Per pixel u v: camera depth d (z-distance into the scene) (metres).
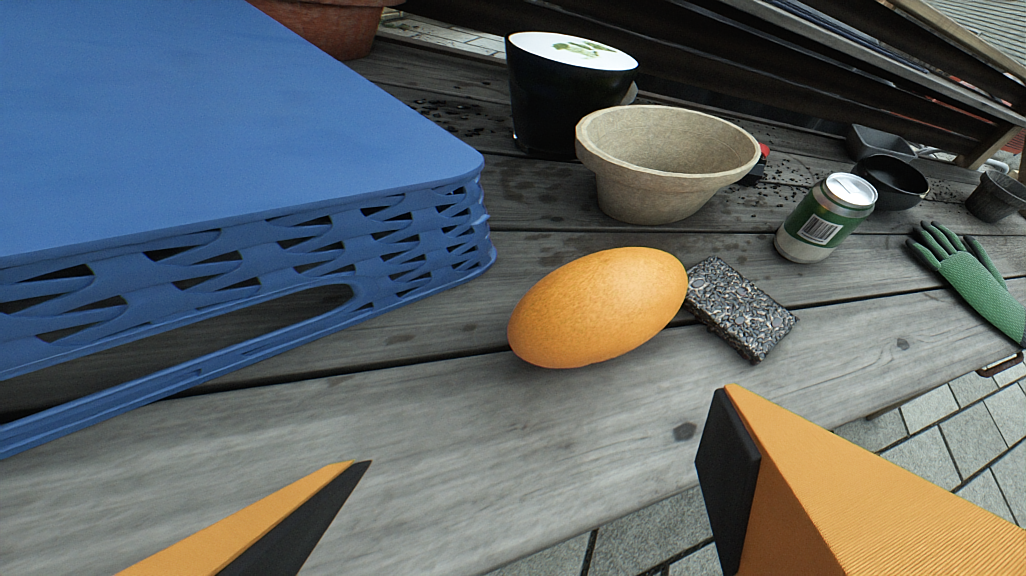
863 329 0.279
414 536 0.116
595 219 0.257
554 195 0.259
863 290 0.320
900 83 0.644
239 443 0.116
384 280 0.150
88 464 0.103
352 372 0.146
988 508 0.841
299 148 0.125
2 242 0.079
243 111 0.128
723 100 1.341
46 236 0.082
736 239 0.304
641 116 0.278
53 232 0.083
